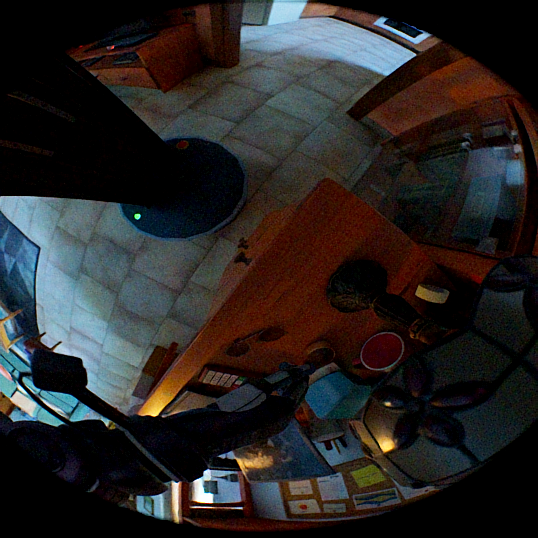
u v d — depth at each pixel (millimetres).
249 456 274
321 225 222
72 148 179
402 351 219
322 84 665
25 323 969
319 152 840
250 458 267
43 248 825
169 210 650
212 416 82
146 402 317
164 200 636
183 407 299
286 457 220
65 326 1020
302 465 182
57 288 923
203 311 1062
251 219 928
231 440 70
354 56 503
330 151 841
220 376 269
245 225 935
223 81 626
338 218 221
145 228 660
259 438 85
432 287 251
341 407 222
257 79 636
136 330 1070
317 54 520
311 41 423
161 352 1070
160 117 684
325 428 274
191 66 478
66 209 781
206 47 333
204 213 666
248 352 273
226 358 275
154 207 640
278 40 426
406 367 55
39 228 778
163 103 647
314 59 552
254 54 519
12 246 756
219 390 304
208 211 667
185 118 709
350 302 229
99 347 1101
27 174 125
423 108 403
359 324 277
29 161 112
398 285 262
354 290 220
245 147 805
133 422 57
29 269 841
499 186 191
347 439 332
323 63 571
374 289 206
